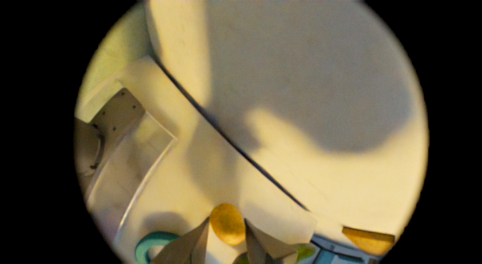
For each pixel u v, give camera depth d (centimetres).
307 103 5.6
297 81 5.0
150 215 7.5
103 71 5.8
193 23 5.0
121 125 6.9
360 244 12.7
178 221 8.9
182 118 13.0
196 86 12.3
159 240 5.8
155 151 9.2
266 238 6.2
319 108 5.2
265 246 5.2
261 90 7.0
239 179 14.1
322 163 8.0
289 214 15.6
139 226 6.1
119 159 6.6
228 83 8.5
